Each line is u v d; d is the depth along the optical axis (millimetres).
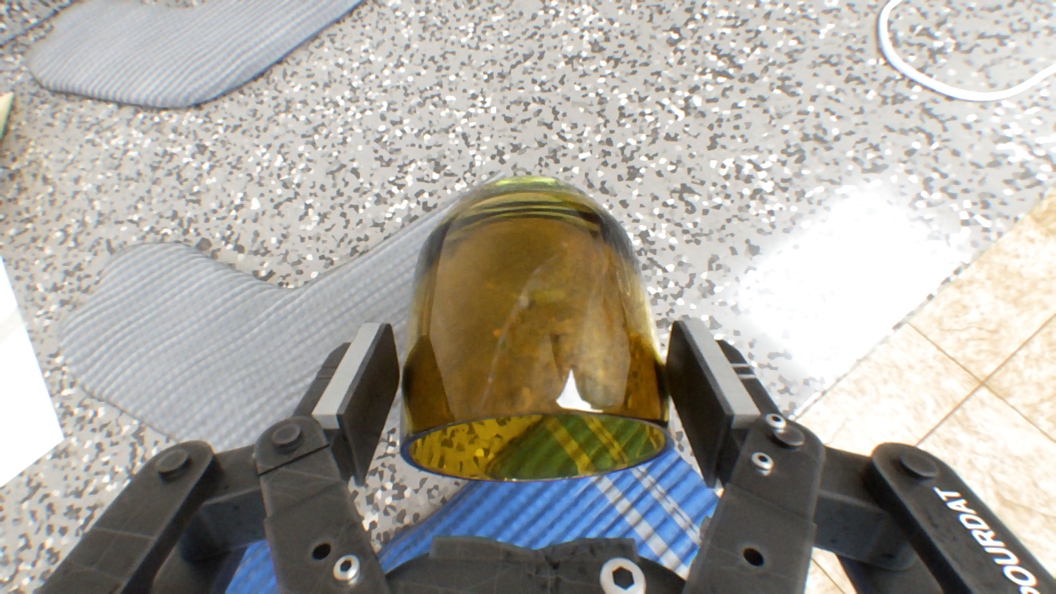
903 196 235
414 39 322
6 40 383
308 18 331
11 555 235
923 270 221
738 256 236
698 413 106
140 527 73
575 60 295
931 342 1032
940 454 956
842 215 236
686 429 115
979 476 934
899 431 980
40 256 301
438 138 289
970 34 262
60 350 274
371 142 295
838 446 986
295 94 320
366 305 243
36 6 380
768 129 259
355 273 253
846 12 279
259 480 86
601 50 295
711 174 254
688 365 113
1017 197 227
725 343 118
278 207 288
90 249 297
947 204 230
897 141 246
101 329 261
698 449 107
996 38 259
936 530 68
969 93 246
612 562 64
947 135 243
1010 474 928
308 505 70
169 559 88
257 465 83
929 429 974
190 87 323
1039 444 938
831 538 83
